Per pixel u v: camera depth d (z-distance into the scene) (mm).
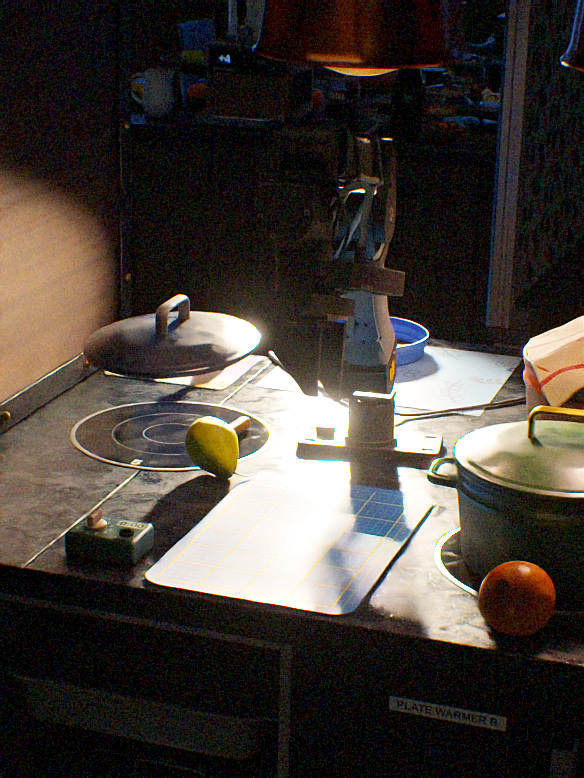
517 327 3276
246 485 2145
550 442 1896
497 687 1777
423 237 4451
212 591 1852
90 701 1980
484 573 1893
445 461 1972
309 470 2208
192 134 4545
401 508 2086
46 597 1905
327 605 1826
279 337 1805
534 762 1789
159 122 4619
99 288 2557
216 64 4640
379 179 1983
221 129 4542
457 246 4428
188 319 2303
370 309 2134
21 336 2337
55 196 2381
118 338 2232
